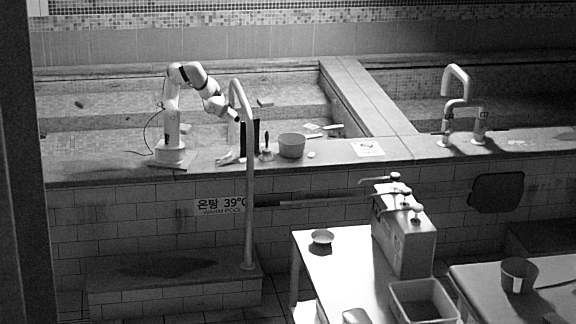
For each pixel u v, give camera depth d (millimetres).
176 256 4330
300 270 4602
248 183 4047
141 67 5529
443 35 5960
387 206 3058
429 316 2783
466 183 4577
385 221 3085
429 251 2942
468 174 4554
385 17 5808
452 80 6069
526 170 4623
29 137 2905
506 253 4807
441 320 2636
